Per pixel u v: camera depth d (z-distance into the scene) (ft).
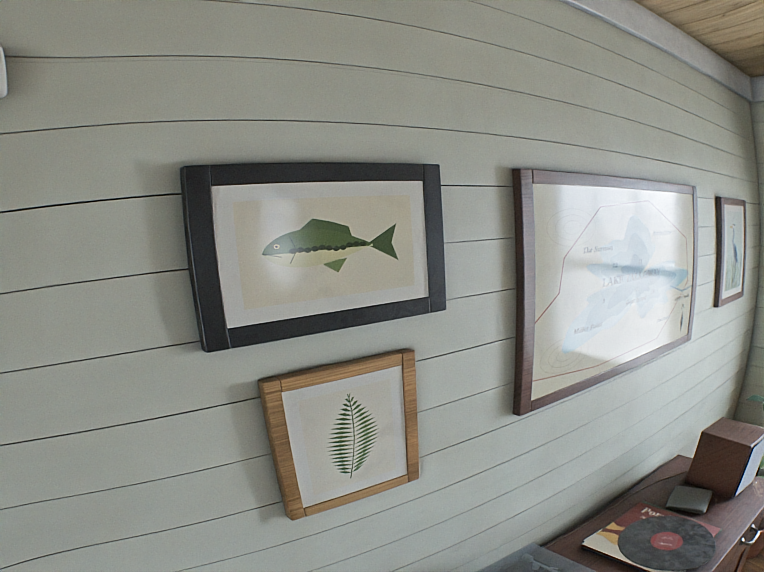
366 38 2.402
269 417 2.438
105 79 1.771
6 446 1.796
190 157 2.077
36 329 1.839
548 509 4.215
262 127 2.225
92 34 1.675
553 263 3.408
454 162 2.871
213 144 2.120
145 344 2.122
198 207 2.073
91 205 1.884
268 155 2.273
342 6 2.276
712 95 5.009
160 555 2.272
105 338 2.018
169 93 1.948
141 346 2.113
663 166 4.281
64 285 1.883
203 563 2.422
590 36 3.453
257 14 2.052
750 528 4.287
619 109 3.758
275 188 2.257
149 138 1.956
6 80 1.524
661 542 3.832
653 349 4.534
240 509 2.509
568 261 3.499
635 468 5.126
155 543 2.251
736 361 6.608
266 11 2.071
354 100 2.449
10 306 1.760
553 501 4.224
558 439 3.992
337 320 2.553
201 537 2.399
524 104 3.112
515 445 3.674
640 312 4.237
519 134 3.125
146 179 1.993
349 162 2.427
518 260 3.253
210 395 2.329
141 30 1.785
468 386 3.255
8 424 1.798
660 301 4.439
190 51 1.940
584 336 3.780
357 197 2.496
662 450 5.492
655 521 4.217
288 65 2.214
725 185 5.348
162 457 2.233
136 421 2.159
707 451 4.690
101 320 1.997
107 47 1.729
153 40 1.830
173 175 2.055
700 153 4.803
